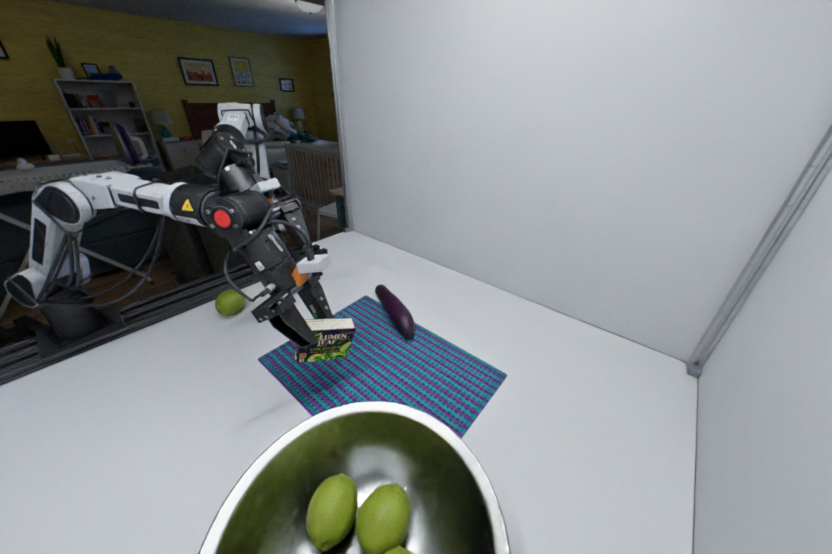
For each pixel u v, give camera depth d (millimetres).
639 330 680
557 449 479
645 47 515
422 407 537
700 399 551
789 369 334
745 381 418
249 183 557
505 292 863
